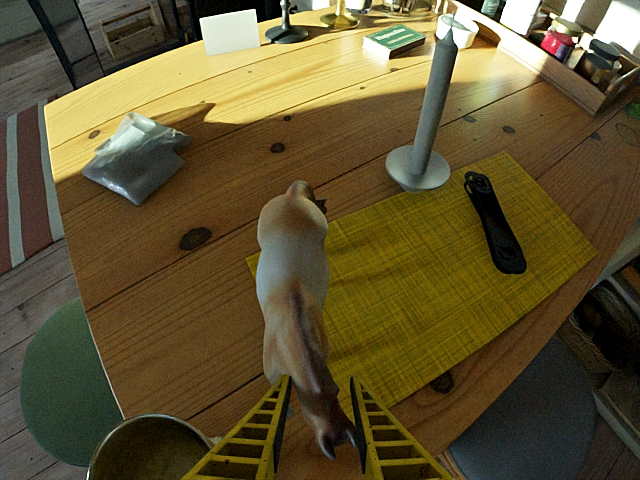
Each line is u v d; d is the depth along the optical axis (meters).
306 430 0.272
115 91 0.514
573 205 0.424
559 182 0.446
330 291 0.340
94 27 2.238
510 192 0.425
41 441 0.441
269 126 0.470
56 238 1.190
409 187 0.381
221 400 0.282
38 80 1.831
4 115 1.634
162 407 0.273
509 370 0.304
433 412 0.283
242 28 0.560
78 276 0.334
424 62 0.592
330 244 0.369
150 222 0.376
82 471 0.787
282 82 0.530
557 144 0.493
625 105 0.603
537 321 0.332
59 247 1.179
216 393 0.284
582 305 1.020
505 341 0.320
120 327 0.309
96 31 2.193
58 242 1.191
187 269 0.347
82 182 0.404
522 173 0.446
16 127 1.561
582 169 0.466
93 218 0.375
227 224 0.379
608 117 0.562
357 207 0.400
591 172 0.465
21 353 0.948
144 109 0.486
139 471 0.163
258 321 0.322
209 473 0.095
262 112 0.486
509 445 0.481
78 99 0.504
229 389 0.287
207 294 0.334
